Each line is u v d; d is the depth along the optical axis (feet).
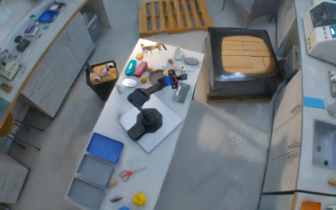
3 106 5.260
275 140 6.870
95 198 4.073
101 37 10.607
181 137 7.828
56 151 7.425
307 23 6.556
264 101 8.489
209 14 10.899
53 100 7.627
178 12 10.986
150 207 4.031
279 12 10.484
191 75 5.793
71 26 7.597
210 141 7.723
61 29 6.951
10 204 6.013
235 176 6.983
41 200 6.304
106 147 4.730
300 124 5.285
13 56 6.224
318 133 5.281
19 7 6.497
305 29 6.680
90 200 4.041
